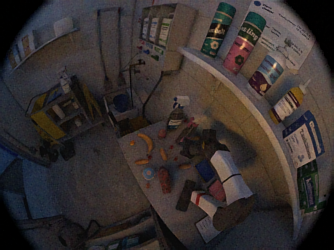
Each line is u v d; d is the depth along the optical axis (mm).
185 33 389
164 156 595
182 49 279
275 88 205
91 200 956
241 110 397
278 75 117
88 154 1282
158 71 869
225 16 128
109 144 1450
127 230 562
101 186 1109
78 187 984
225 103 465
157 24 381
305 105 96
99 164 1259
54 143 1106
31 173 625
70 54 637
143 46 622
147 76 1053
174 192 516
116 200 1066
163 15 329
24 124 453
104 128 1565
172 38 397
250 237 207
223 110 494
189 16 286
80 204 860
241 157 478
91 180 1107
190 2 233
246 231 276
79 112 1028
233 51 191
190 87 637
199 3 210
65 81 667
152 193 494
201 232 387
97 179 1142
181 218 437
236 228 367
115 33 801
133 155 585
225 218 155
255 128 356
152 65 908
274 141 147
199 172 575
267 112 191
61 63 627
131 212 1025
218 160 289
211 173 580
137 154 593
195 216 450
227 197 197
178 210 462
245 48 157
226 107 470
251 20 78
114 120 649
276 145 143
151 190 501
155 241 309
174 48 464
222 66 255
